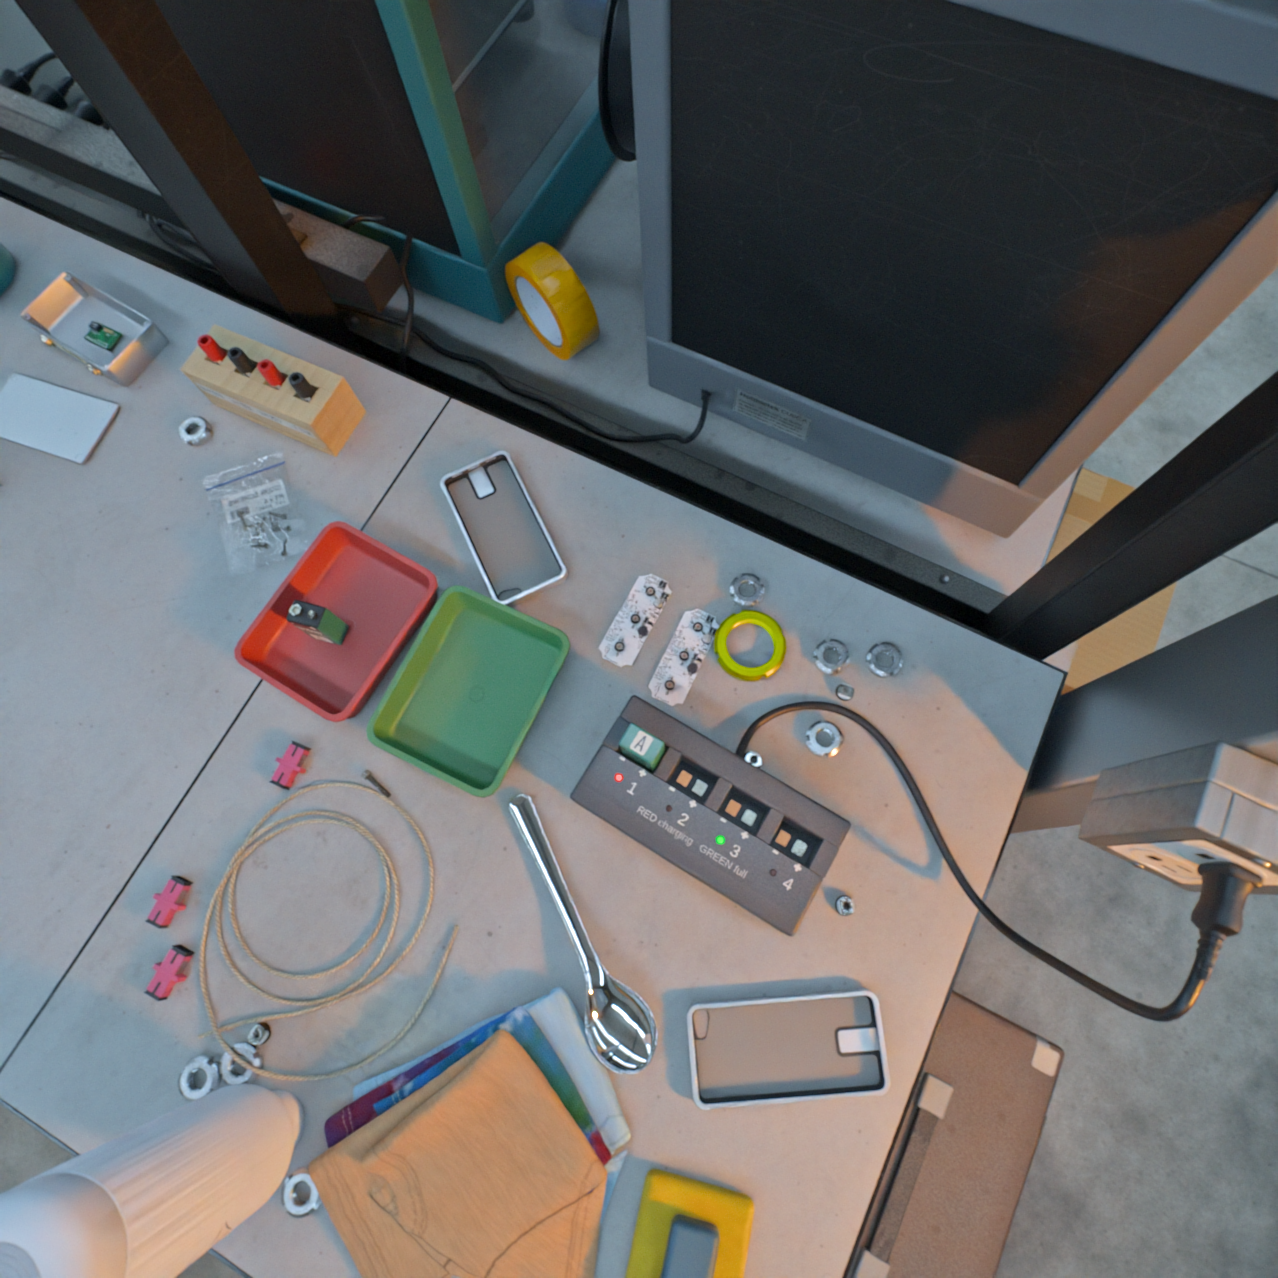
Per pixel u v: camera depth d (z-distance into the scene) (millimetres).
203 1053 517
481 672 588
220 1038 513
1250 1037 1309
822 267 563
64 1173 328
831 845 507
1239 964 1343
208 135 583
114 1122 507
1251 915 1366
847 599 600
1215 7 331
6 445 669
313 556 601
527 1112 476
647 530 624
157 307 709
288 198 818
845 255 544
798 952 525
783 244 562
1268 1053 1301
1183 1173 1253
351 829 560
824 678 582
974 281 512
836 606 599
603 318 858
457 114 626
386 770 572
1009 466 657
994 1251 866
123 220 883
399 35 554
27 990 533
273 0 587
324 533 601
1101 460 1648
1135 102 378
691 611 600
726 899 537
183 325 702
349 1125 492
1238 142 373
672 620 600
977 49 390
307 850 556
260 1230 486
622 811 518
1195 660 430
